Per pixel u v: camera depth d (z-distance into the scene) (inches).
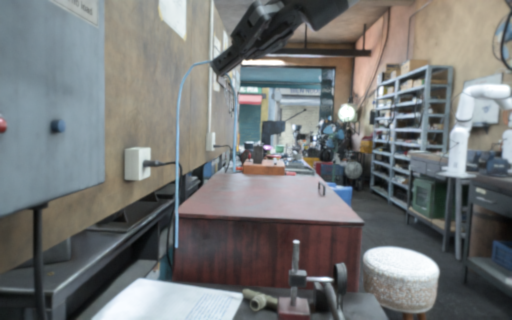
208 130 69.05
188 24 51.19
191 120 55.46
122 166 30.04
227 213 35.28
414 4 211.04
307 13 14.57
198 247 35.07
